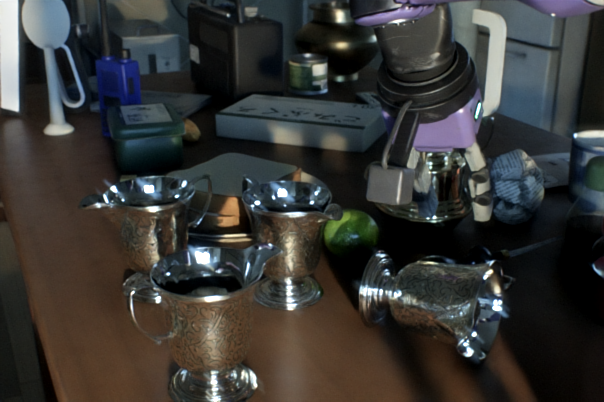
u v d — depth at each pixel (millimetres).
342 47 1371
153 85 1409
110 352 574
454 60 554
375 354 570
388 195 486
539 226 793
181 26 3022
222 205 746
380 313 598
